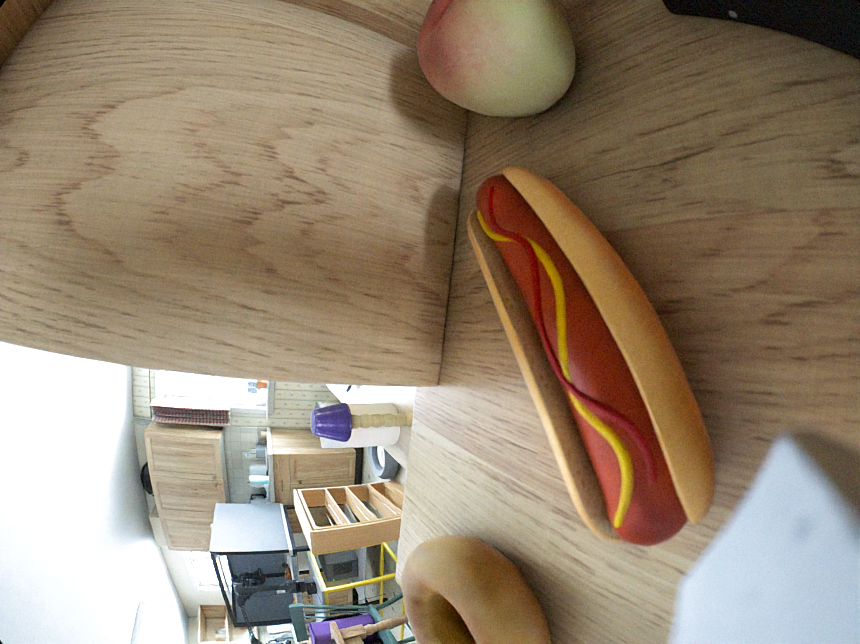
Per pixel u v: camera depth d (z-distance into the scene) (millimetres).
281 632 1916
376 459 2158
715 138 56
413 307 168
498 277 107
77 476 799
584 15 93
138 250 88
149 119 80
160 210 93
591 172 102
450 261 181
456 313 173
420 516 179
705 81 53
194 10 73
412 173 163
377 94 147
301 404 2777
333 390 870
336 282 143
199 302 107
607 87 90
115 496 1209
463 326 166
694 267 67
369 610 1197
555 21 72
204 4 75
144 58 67
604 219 97
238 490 2370
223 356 114
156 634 895
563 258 85
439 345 179
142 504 1657
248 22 95
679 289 72
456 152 180
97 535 806
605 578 71
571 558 85
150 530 1666
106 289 80
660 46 64
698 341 65
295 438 2509
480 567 97
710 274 63
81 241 69
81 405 988
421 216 168
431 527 166
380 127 150
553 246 87
